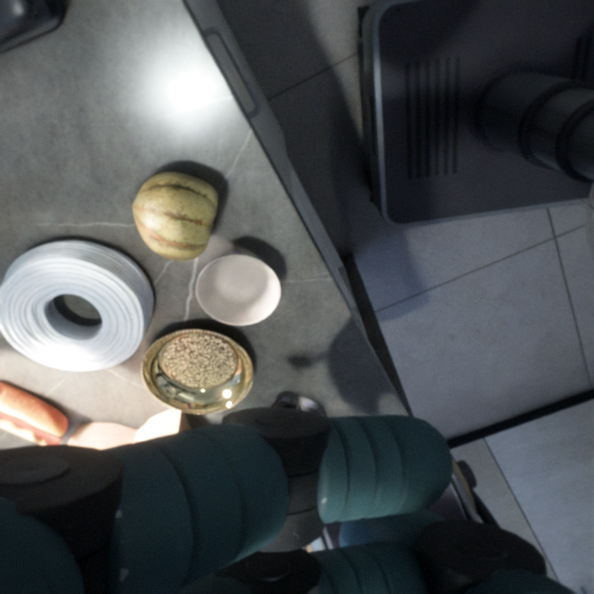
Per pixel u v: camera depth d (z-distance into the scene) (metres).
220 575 0.113
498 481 1.785
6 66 0.487
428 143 1.166
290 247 0.605
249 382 0.678
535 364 1.908
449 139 1.165
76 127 0.520
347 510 0.112
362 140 1.431
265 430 0.108
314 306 0.651
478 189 1.233
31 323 0.580
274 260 0.613
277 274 0.623
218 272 0.605
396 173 1.201
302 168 1.464
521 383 1.956
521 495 1.707
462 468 0.257
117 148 0.533
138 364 0.685
